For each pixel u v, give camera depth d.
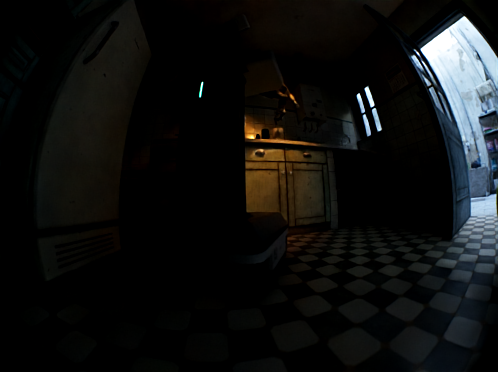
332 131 2.325
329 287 0.465
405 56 0.625
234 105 0.589
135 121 1.726
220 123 0.548
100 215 0.539
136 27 0.528
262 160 1.456
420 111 1.171
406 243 0.681
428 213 1.155
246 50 2.232
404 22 0.846
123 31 0.438
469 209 0.590
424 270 0.346
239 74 0.652
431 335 0.094
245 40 2.007
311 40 1.939
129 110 0.761
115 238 0.652
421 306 0.196
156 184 1.216
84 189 0.438
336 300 0.377
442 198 0.981
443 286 0.206
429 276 0.296
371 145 2.090
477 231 0.333
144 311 0.300
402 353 0.103
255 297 0.455
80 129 0.385
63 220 0.301
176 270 0.546
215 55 0.640
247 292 0.479
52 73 0.203
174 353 0.184
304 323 0.302
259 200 1.412
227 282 0.458
